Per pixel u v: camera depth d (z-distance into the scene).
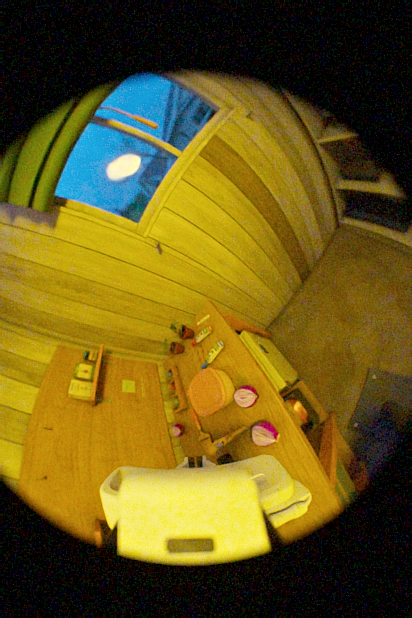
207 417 0.445
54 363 0.463
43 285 0.395
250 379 0.362
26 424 0.191
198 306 0.755
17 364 0.312
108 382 0.594
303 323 0.870
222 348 0.504
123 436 0.415
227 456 0.283
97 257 0.437
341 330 0.587
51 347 0.517
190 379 0.613
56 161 0.116
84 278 0.468
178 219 0.444
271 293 0.874
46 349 0.487
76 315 0.551
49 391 0.355
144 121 0.133
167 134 2.526
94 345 0.706
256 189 0.406
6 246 0.207
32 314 0.436
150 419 0.554
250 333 0.876
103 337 0.691
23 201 0.133
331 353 0.617
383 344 0.296
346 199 0.386
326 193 0.413
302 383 0.669
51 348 0.513
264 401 0.298
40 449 0.162
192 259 0.585
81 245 0.382
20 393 0.250
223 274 0.667
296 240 0.632
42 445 0.179
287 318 1.009
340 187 0.294
